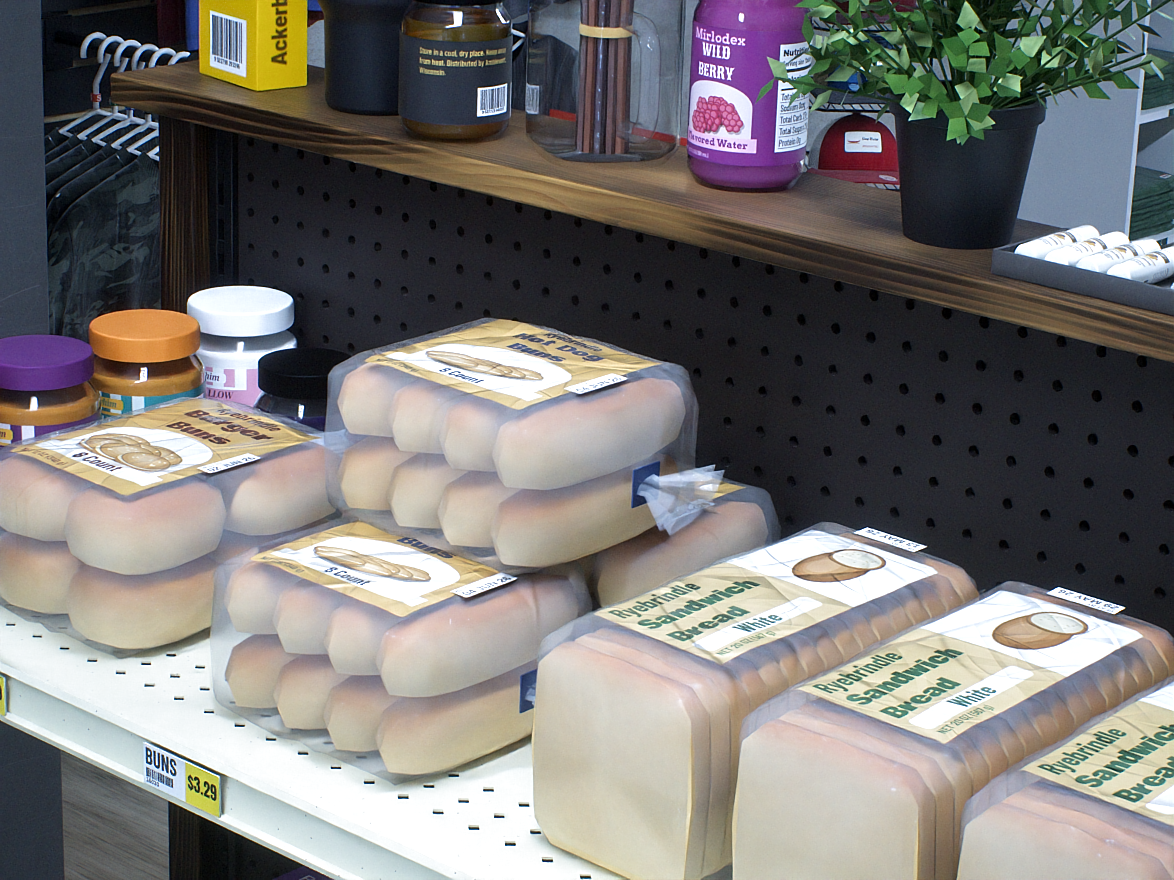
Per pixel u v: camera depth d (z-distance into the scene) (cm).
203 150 196.2
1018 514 157.9
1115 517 153.6
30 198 268.8
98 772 412.9
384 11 182.3
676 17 517.2
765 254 160.3
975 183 154.7
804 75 153.3
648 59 513.9
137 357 182.3
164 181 198.1
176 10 400.9
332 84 185.8
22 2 262.6
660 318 172.6
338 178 189.1
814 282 164.0
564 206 169.9
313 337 194.3
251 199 195.4
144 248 391.7
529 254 178.8
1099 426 153.0
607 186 168.1
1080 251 149.8
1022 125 153.9
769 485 169.6
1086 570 155.6
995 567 159.7
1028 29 153.8
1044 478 156.2
